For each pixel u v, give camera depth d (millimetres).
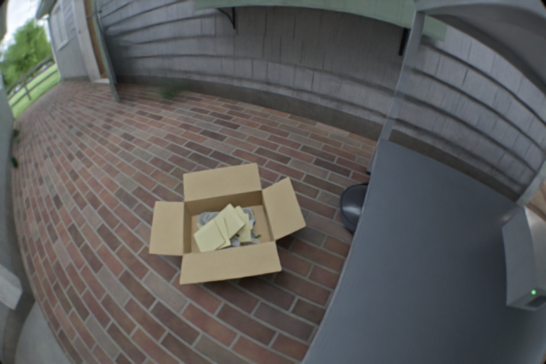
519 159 668
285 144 1177
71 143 1285
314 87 1181
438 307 387
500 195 631
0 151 877
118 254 717
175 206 757
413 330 361
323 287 669
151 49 1530
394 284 450
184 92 1701
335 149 1155
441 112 876
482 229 528
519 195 758
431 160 770
